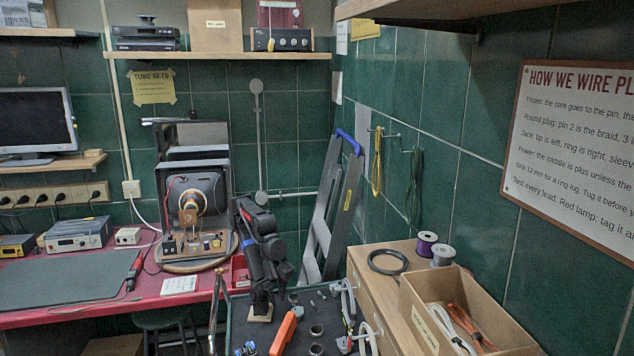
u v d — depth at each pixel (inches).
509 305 25.90
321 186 72.14
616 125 17.40
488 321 23.28
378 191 49.45
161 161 71.35
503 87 25.30
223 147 73.41
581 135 19.26
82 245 65.62
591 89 18.56
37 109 62.49
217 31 66.16
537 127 22.17
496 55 25.83
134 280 56.58
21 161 64.13
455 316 25.44
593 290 19.35
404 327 24.61
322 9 73.28
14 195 68.66
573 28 19.70
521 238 24.38
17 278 57.71
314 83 77.28
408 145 41.06
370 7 20.83
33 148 64.01
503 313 21.80
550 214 21.56
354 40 58.63
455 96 31.21
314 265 73.90
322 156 82.58
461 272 26.05
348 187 57.78
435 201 35.62
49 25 60.63
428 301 26.71
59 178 70.92
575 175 19.75
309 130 80.06
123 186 73.07
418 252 33.61
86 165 64.15
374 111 51.49
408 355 22.33
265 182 81.18
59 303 52.27
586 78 18.80
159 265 60.46
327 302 54.41
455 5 21.09
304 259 76.27
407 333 24.08
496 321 22.49
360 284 31.09
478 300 24.22
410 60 39.36
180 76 70.70
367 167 56.27
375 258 32.86
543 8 21.57
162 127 69.55
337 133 69.25
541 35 21.83
